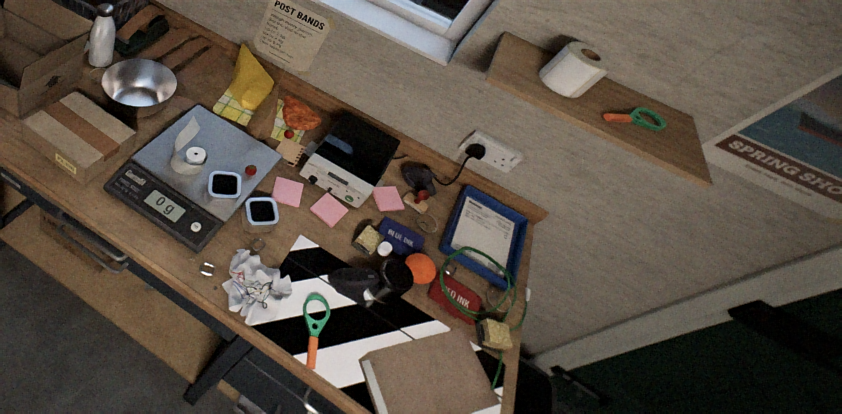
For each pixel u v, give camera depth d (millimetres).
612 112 1032
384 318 1114
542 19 1149
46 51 1463
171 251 1114
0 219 1657
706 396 1527
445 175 1512
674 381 1556
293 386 1116
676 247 1290
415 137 1515
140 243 1110
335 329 1067
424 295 1185
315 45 1513
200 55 1612
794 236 1138
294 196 1306
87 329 1663
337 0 1447
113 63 1542
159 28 1656
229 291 1061
